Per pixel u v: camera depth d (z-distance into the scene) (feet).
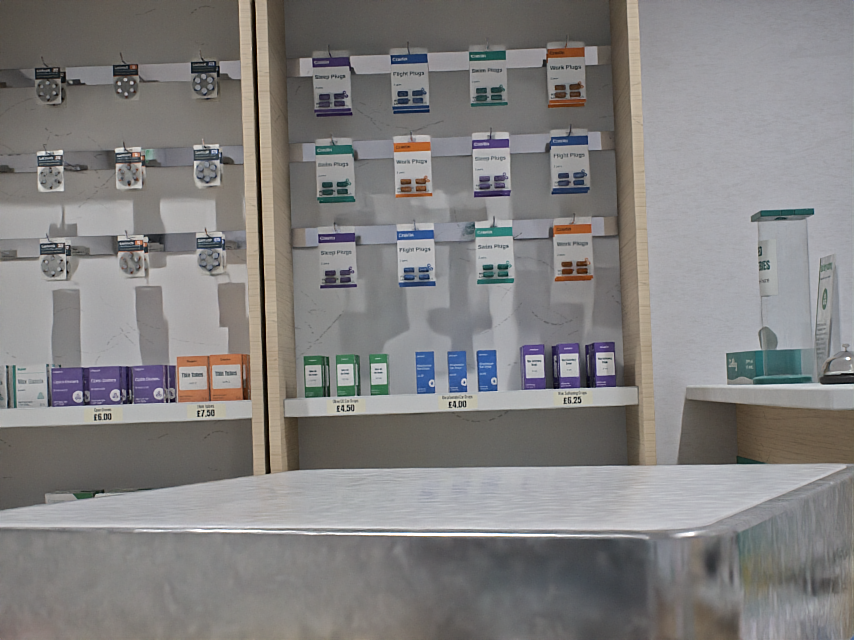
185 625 3.772
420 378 9.863
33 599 3.955
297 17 10.732
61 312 10.695
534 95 10.676
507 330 10.622
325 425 10.627
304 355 10.647
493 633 3.450
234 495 4.929
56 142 10.738
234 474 10.629
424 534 3.526
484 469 5.889
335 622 3.609
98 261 10.702
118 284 10.693
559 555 3.392
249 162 9.672
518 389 10.606
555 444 10.587
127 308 10.686
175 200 10.705
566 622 3.382
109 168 10.703
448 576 3.496
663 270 10.721
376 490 4.924
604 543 3.351
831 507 4.544
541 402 9.760
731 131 10.745
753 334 10.692
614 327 10.607
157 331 10.675
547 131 10.665
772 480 4.744
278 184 9.977
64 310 10.695
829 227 10.706
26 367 10.110
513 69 10.685
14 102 10.754
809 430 8.398
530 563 3.418
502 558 3.445
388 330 10.640
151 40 10.748
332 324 10.650
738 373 9.942
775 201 10.721
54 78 10.378
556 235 10.274
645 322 9.582
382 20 10.718
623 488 4.625
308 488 5.142
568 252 10.277
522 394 9.765
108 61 10.750
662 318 10.710
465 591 3.479
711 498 4.139
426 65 10.334
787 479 4.765
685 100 10.760
